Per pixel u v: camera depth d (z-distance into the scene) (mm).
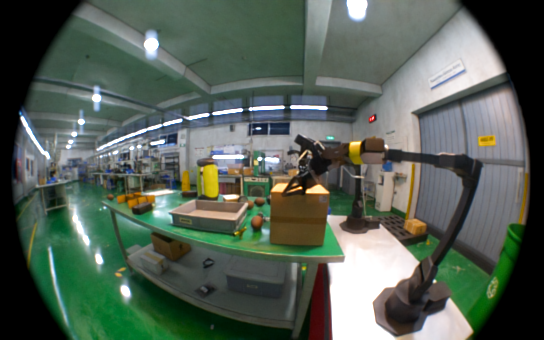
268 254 450
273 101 5074
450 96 811
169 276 817
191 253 1201
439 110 1258
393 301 207
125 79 1971
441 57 615
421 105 1555
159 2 552
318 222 480
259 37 1863
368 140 275
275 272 843
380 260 469
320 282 874
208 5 959
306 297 501
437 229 1377
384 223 1935
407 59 1450
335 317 258
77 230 876
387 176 2756
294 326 539
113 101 2386
